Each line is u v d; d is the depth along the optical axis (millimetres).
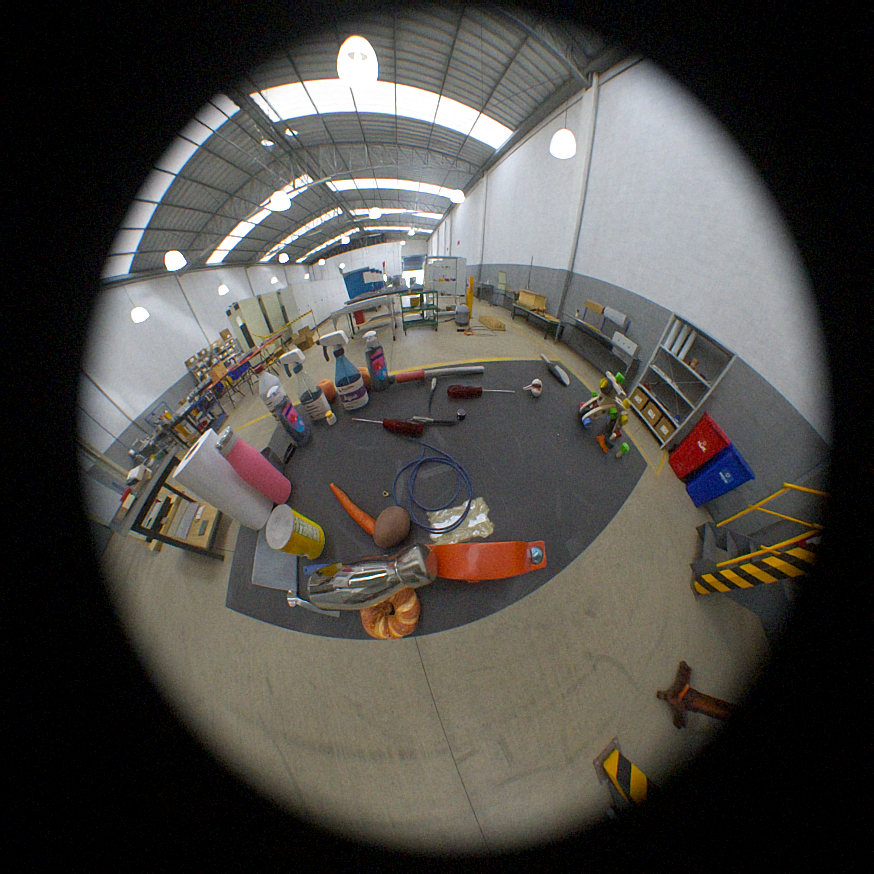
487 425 441
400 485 324
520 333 3474
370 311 5618
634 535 707
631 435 1478
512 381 589
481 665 384
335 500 283
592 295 2263
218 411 1571
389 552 237
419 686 289
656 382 1438
